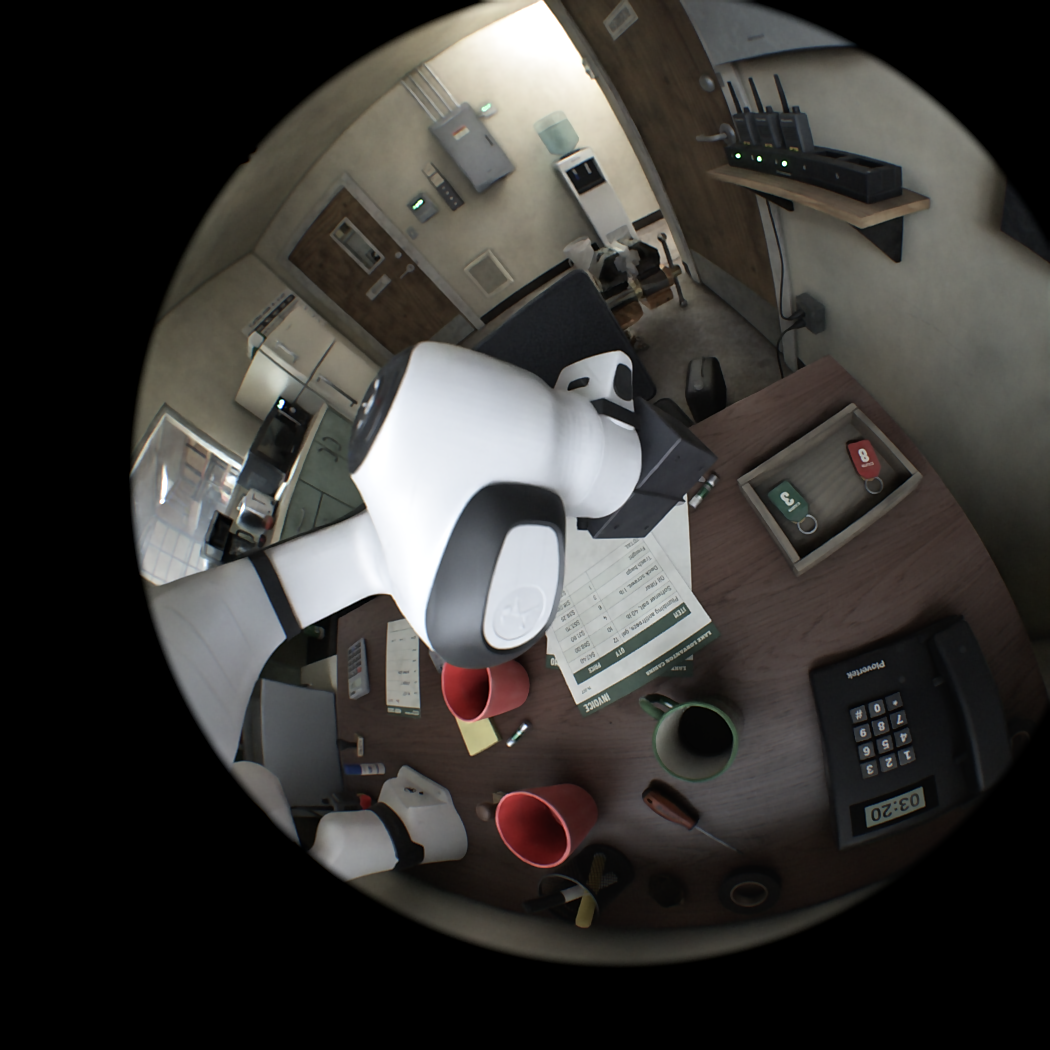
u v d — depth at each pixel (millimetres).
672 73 581
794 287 955
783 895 158
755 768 271
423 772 417
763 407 485
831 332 898
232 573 109
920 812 124
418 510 133
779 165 454
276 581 136
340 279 2185
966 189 210
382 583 203
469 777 387
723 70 424
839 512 363
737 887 187
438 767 413
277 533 1072
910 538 310
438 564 138
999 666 183
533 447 167
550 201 2369
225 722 58
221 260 1063
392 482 124
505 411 153
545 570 170
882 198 325
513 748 391
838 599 324
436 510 137
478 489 149
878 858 139
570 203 2430
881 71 163
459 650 142
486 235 2447
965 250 290
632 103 929
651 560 451
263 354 1238
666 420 282
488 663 157
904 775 161
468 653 144
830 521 363
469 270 2637
